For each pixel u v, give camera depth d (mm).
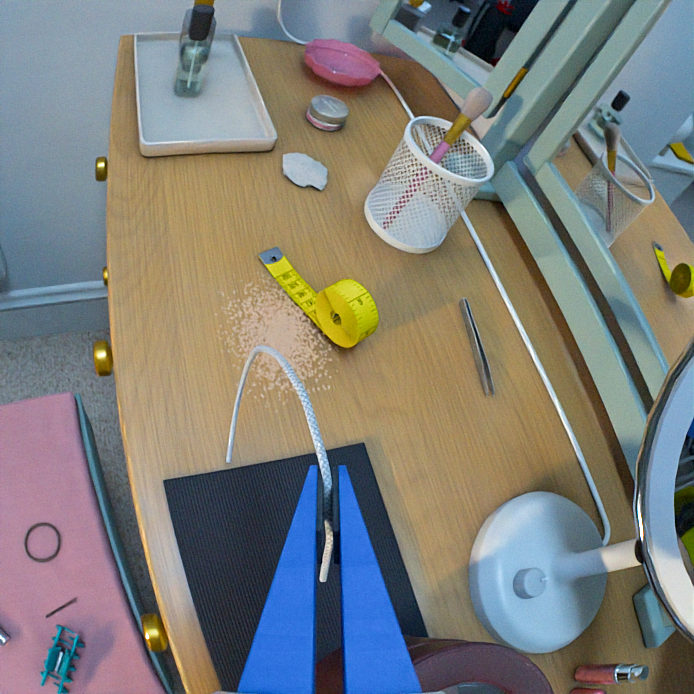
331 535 169
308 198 429
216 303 346
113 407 1002
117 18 472
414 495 329
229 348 334
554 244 449
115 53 520
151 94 427
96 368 354
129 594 500
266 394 327
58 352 1007
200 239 368
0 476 466
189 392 308
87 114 590
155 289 334
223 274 360
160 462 280
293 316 364
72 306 957
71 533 473
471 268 460
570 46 355
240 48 495
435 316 414
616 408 401
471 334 411
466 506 338
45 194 688
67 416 536
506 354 423
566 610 292
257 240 387
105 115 606
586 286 428
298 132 473
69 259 853
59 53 479
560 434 402
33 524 459
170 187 382
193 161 405
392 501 321
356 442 333
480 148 400
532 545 309
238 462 298
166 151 391
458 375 392
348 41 630
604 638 318
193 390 310
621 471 409
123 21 480
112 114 403
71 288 919
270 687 87
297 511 146
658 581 226
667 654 327
